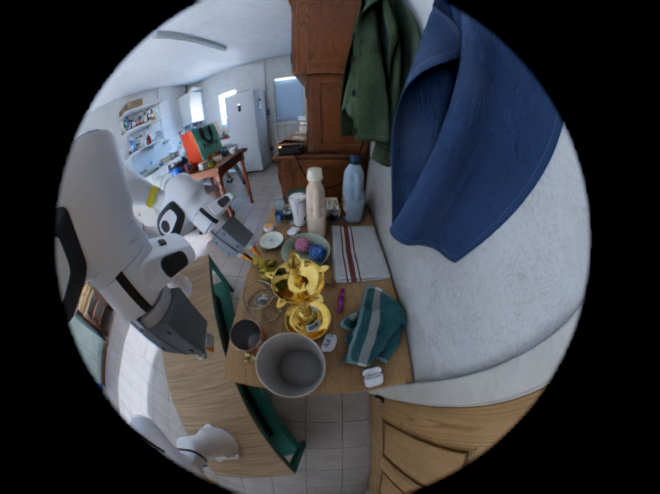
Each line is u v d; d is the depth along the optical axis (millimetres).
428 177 162
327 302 497
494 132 94
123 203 63
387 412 373
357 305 486
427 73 117
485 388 79
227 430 232
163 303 111
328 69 478
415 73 104
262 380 209
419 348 326
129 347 512
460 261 234
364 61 228
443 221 208
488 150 114
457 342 200
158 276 102
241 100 1984
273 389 204
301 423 510
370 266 588
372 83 259
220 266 1328
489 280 159
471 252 206
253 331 409
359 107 313
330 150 787
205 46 629
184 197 299
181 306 137
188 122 2082
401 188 259
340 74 504
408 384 300
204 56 881
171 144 1989
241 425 269
